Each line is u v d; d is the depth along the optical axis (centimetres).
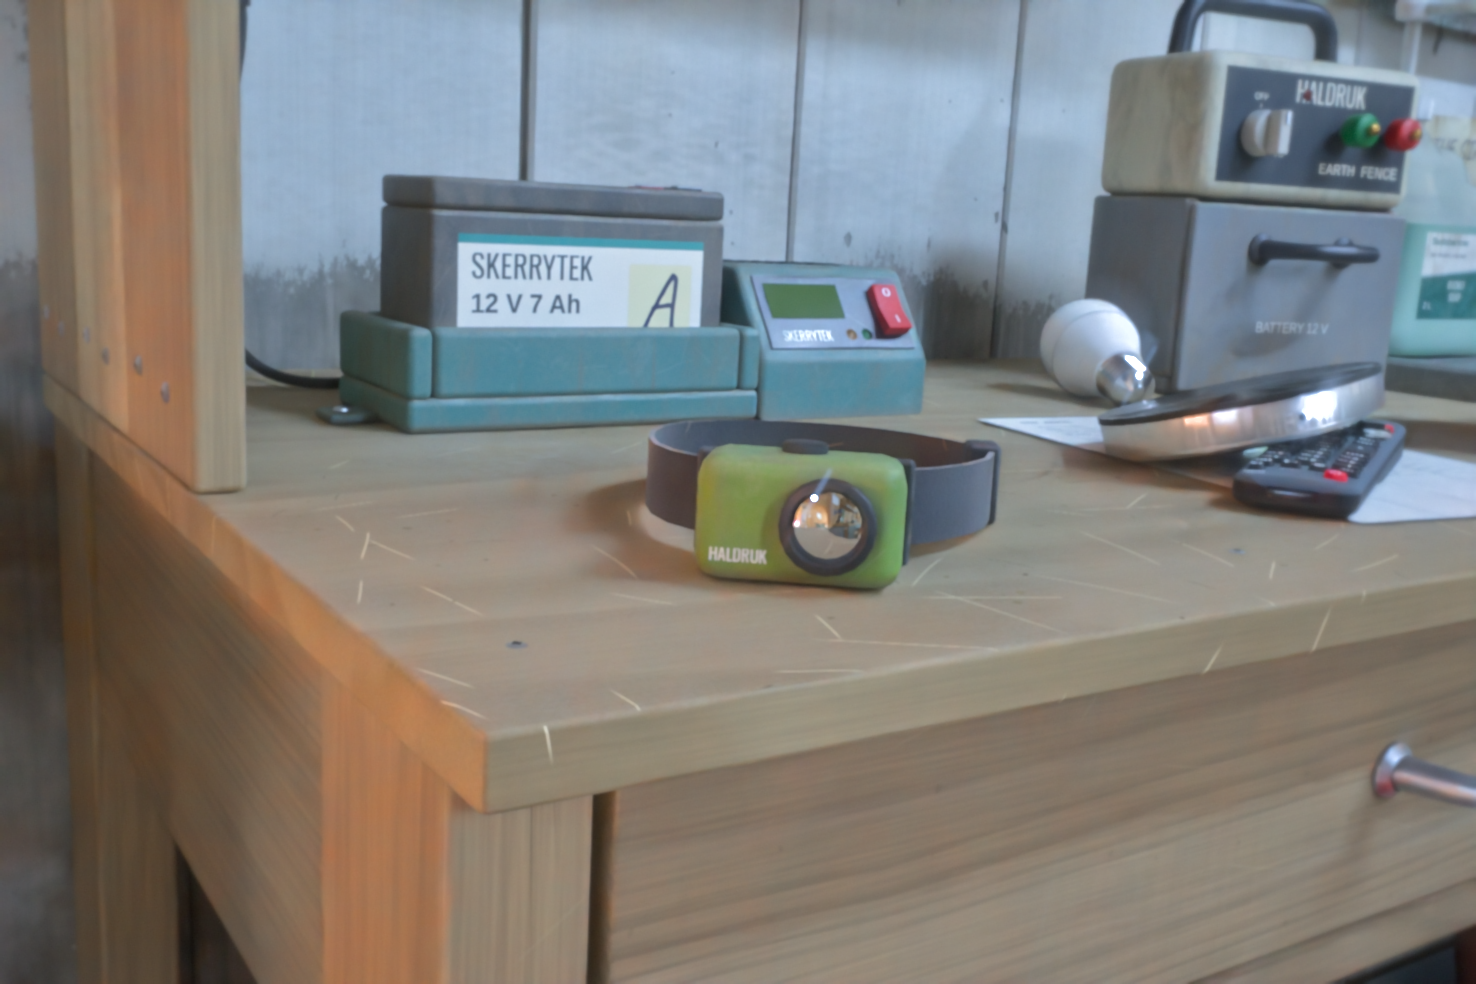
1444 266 112.9
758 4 94.5
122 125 53.4
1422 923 56.2
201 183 45.9
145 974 75.0
